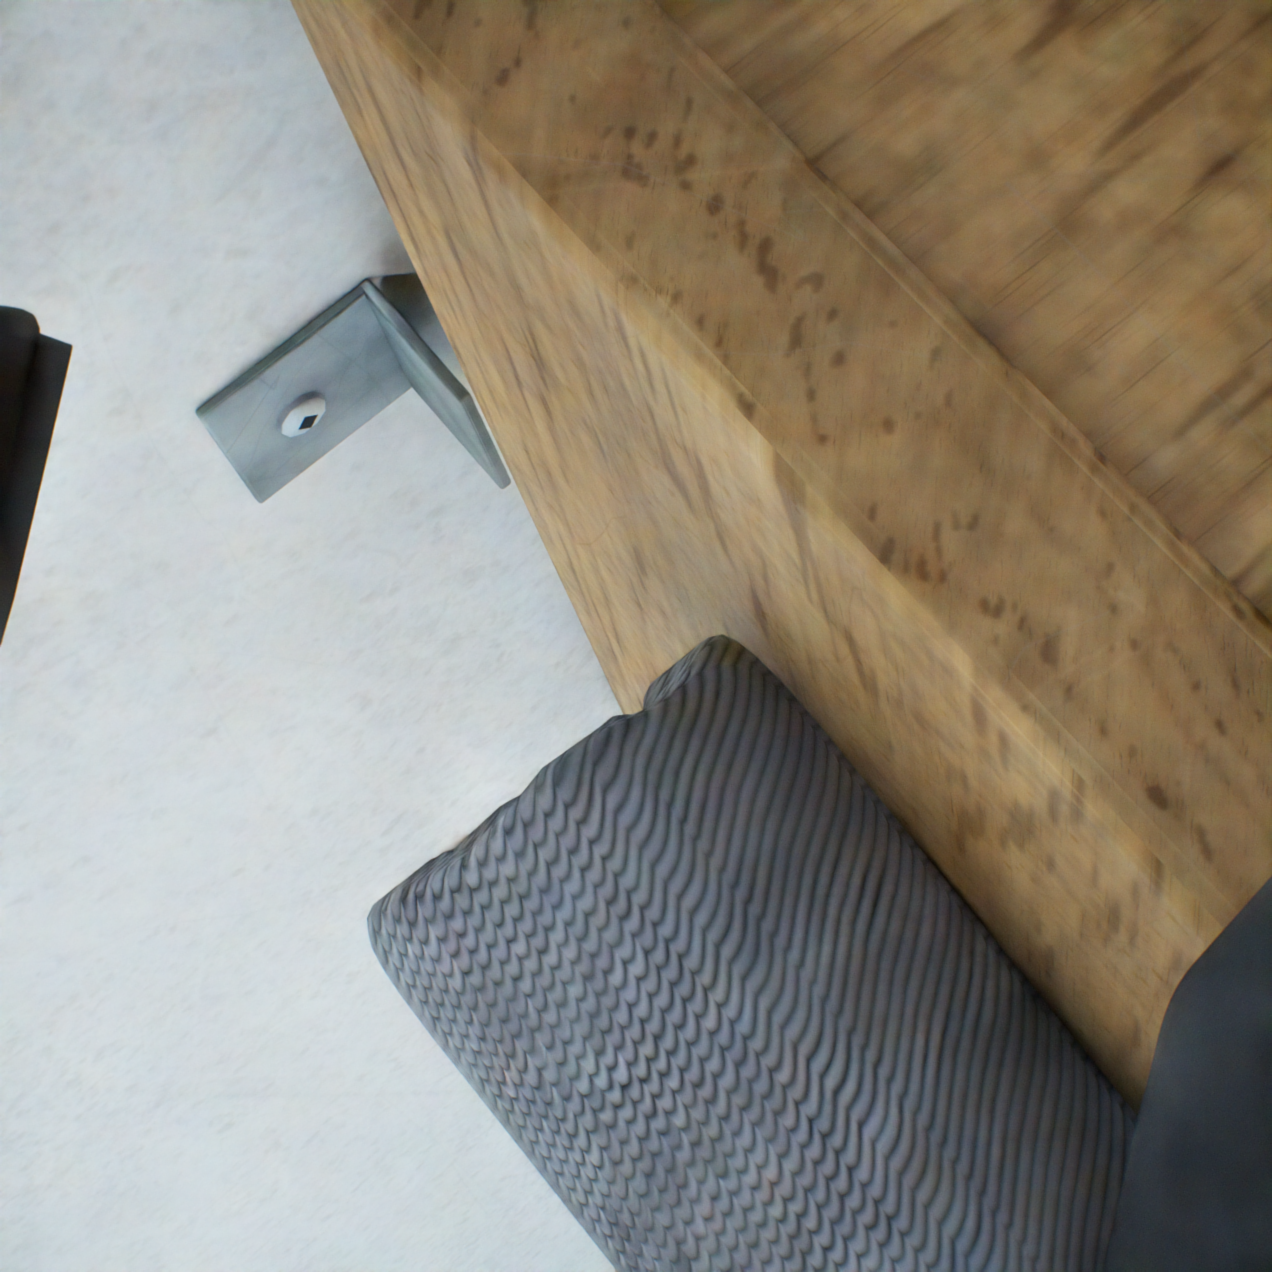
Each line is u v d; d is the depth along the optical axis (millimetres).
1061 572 224
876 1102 281
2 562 73
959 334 233
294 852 505
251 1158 620
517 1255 855
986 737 232
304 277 363
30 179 313
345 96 288
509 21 250
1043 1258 281
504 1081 291
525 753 543
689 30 256
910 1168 280
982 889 287
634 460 289
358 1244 729
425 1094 669
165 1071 546
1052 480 227
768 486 238
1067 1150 290
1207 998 99
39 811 428
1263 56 246
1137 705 219
